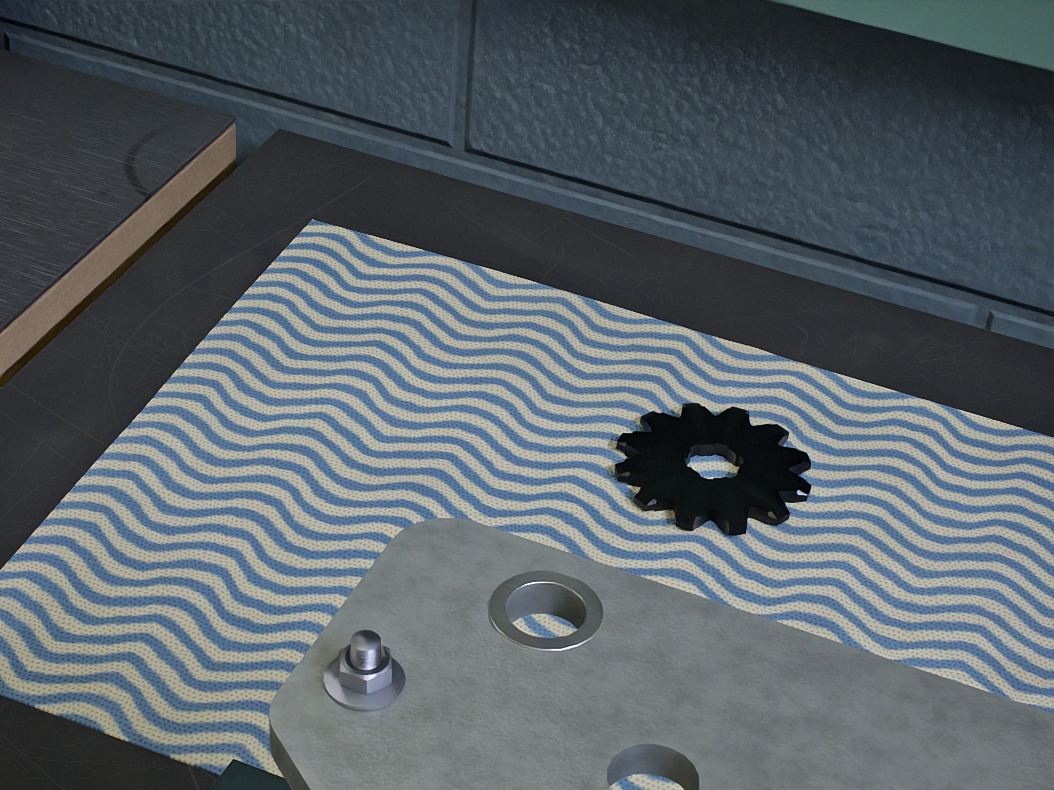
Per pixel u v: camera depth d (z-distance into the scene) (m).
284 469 0.734
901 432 0.773
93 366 0.774
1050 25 0.733
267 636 0.670
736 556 0.714
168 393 0.763
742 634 0.444
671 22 0.831
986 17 0.741
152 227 0.877
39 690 0.645
